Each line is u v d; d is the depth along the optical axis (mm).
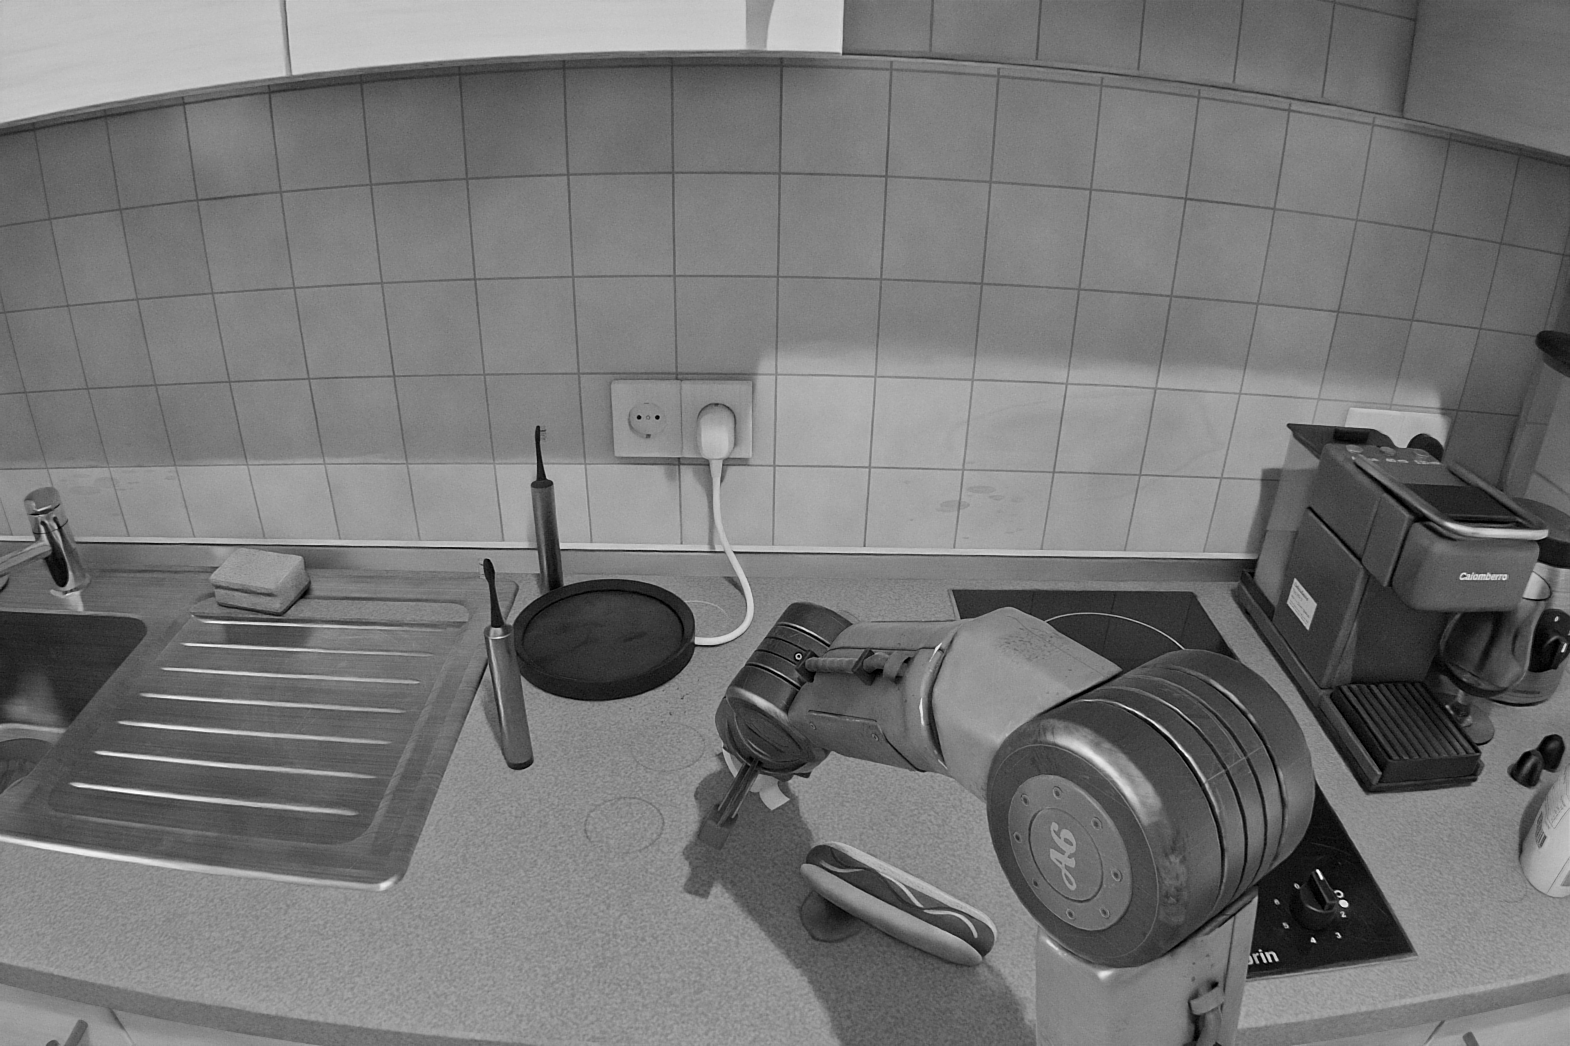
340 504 1040
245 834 707
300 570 1001
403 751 807
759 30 528
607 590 1012
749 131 852
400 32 523
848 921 658
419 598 1013
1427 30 757
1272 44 795
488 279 919
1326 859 686
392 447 1007
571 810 750
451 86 826
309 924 630
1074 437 1000
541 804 754
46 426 987
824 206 887
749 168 869
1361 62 796
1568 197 844
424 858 696
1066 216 887
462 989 594
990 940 610
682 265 915
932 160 864
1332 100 816
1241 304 924
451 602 1011
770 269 917
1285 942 618
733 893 680
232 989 574
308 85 819
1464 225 869
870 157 863
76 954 578
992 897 676
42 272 896
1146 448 1005
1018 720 329
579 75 825
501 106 837
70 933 593
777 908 668
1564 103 594
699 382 967
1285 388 967
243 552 1011
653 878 690
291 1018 564
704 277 921
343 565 1067
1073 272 914
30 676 1005
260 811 731
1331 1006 571
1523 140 650
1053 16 795
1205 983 292
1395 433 977
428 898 662
